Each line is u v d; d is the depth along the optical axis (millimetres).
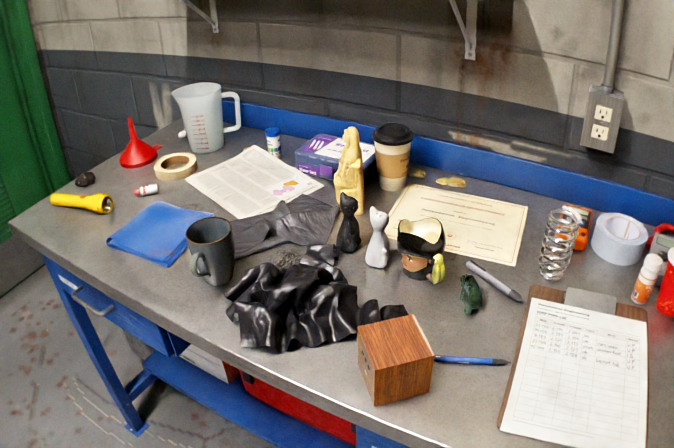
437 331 786
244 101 1462
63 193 1228
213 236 920
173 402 1731
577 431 595
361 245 985
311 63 1274
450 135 1172
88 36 1707
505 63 1009
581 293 804
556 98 985
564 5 875
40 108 2018
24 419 1624
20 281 2299
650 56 825
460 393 681
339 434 1339
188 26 1425
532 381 678
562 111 992
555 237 862
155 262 967
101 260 981
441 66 1094
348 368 736
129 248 997
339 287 808
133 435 1601
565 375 678
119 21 1575
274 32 1281
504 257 926
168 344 996
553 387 663
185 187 1209
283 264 949
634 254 860
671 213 933
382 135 1071
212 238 922
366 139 1285
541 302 811
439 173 1200
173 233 1037
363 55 1184
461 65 1066
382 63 1169
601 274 862
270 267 835
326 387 708
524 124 1056
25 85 2005
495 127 1099
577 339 733
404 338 671
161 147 1406
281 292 781
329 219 1051
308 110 1357
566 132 1010
